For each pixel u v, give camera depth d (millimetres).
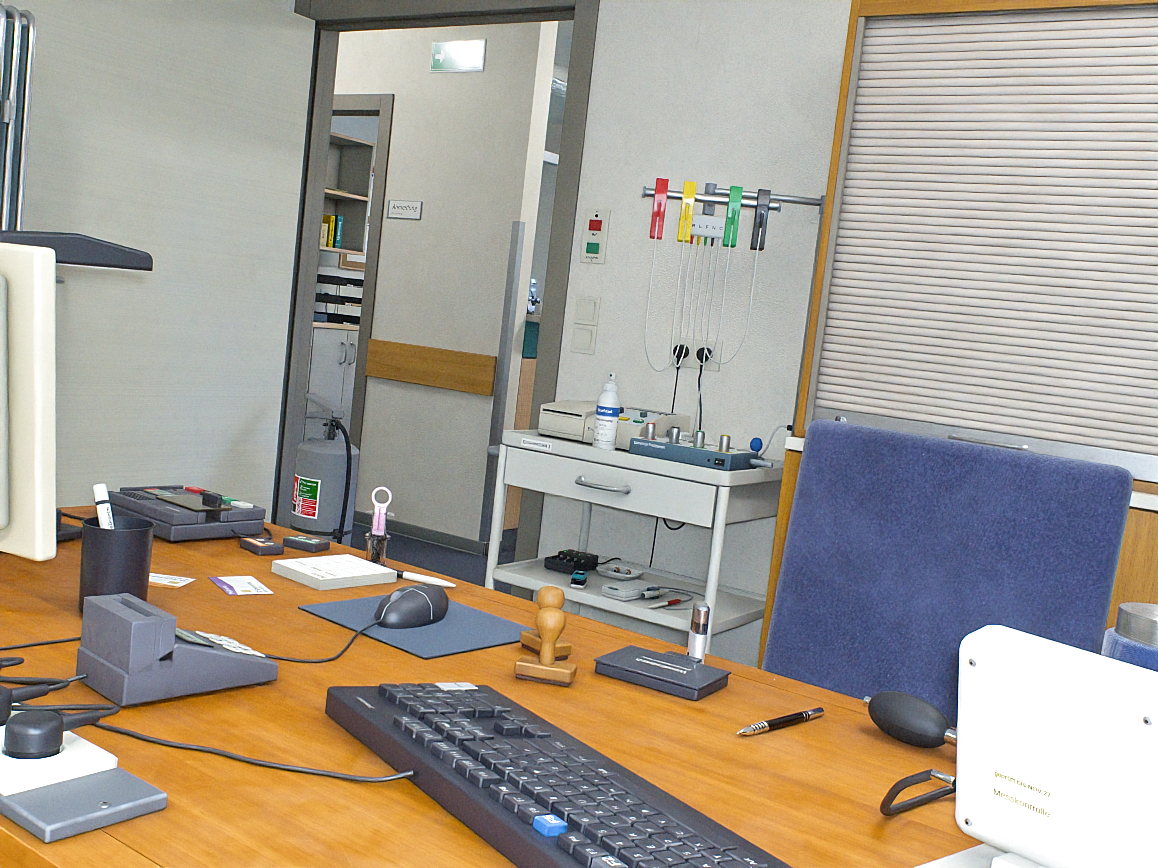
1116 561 1336
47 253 1141
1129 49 2239
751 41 3079
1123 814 740
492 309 5327
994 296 2384
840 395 2566
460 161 5413
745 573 3116
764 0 3057
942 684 1434
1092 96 2277
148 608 1034
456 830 839
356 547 5257
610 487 2705
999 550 1406
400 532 5640
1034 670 773
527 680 1201
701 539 3186
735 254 3115
